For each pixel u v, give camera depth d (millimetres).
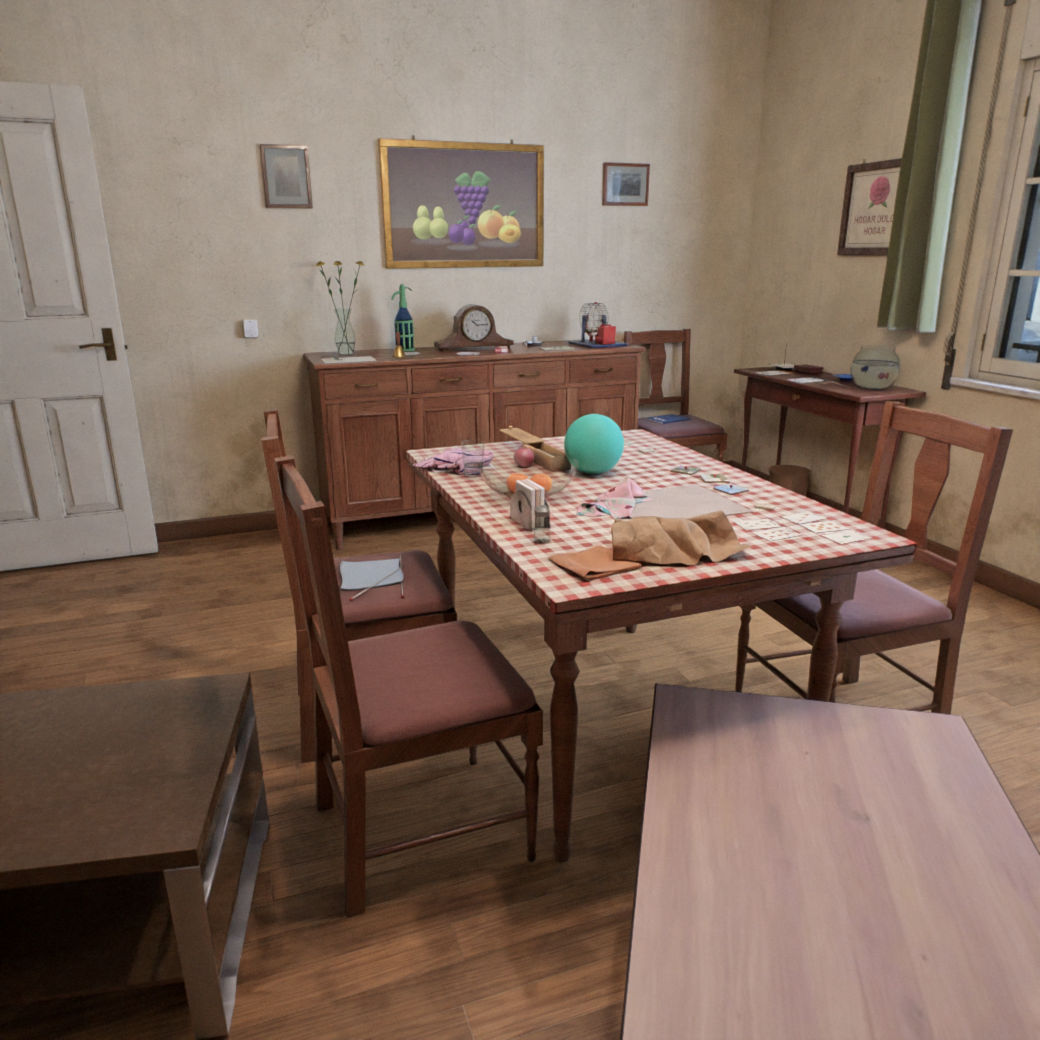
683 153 4358
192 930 1387
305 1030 1493
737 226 4608
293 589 2103
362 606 2191
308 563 1708
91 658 2869
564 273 4333
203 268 3716
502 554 1789
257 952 1660
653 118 4240
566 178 4177
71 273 3385
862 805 1514
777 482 4235
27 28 3228
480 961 1636
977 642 2940
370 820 2043
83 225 3338
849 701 2564
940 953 1195
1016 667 2764
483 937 1693
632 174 4281
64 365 3471
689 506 2056
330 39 3610
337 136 3741
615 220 4341
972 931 1233
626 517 1988
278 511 2027
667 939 1223
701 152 4393
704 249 4580
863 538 1828
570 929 1711
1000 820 1472
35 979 1417
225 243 3716
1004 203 3194
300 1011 1531
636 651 2892
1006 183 3176
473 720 1701
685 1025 1087
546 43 3937
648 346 4646
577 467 2332
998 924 1246
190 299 3737
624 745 2344
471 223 4070
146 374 3769
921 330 3451
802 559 1712
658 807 1512
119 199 3517
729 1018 1097
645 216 4394
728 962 1183
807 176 4169
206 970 1420
